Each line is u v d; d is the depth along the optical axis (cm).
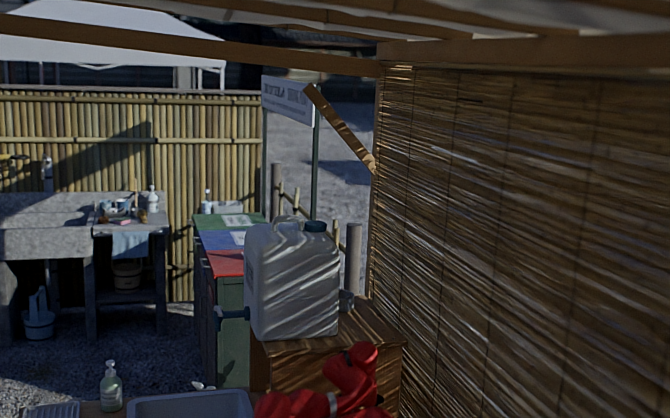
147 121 483.9
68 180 478.8
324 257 203.6
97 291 466.9
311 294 205.3
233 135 502.8
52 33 198.5
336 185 1051.2
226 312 214.6
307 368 205.4
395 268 220.3
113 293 464.3
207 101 489.2
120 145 483.5
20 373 405.0
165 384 400.9
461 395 178.1
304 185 1033.6
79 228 429.5
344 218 833.1
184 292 521.9
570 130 129.6
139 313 505.6
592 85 123.3
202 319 402.4
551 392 138.5
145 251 438.5
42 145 469.2
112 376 225.6
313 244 203.8
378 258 235.3
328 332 210.0
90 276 443.7
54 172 475.2
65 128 470.0
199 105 490.9
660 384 109.0
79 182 481.3
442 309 186.7
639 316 112.8
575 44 129.7
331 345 205.2
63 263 492.5
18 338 454.3
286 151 1399.7
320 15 174.7
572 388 131.4
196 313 443.3
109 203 464.3
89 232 432.9
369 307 238.1
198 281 421.4
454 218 177.8
